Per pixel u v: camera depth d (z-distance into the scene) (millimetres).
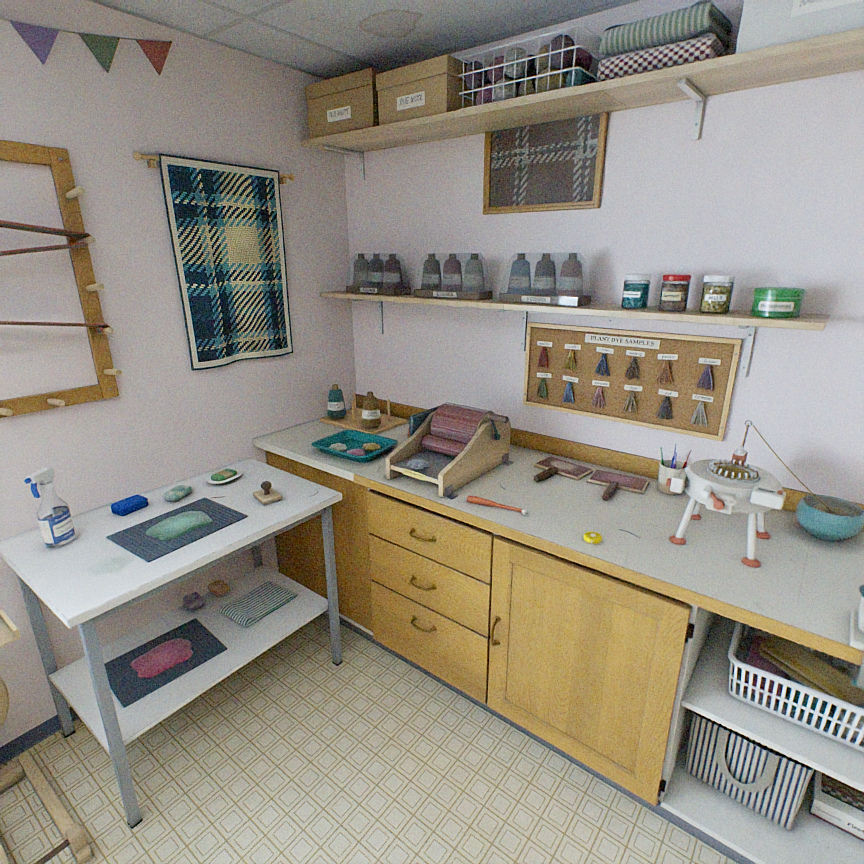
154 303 1878
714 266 1619
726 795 1558
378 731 1891
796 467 1623
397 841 1543
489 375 2224
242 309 2128
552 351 2005
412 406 2528
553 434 2109
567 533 1518
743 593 1253
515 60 1585
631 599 1407
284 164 2175
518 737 1867
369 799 1659
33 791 1696
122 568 1496
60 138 1580
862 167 1365
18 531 1690
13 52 1465
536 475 1848
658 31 1358
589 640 1534
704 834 1533
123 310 1803
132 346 1848
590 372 1934
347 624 2401
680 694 1414
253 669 2174
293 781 1716
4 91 1465
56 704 1831
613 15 1615
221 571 2321
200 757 1800
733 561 1382
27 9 1472
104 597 1373
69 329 1690
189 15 1667
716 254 1607
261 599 2151
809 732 1350
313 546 2327
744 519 1599
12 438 1629
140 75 1711
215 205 1962
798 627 1141
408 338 2447
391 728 1903
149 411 1938
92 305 1707
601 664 1530
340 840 1546
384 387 2627
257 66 2008
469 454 1812
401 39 1843
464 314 2223
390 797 1665
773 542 1473
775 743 1319
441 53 1972
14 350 1591
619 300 1817
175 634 1954
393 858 1500
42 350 1645
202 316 1998
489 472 1941
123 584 1426
